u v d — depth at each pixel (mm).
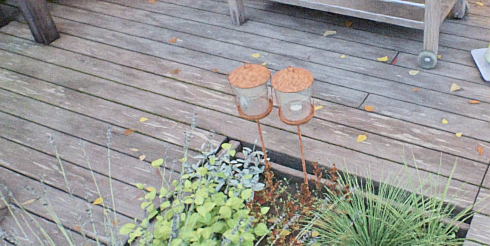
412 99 2392
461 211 1916
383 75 2543
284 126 2283
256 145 2202
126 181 2064
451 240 1848
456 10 2877
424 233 1781
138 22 3049
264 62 2670
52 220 1928
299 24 2950
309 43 2793
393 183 1899
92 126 2332
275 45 2790
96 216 1933
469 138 2179
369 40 2793
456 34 2807
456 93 2413
